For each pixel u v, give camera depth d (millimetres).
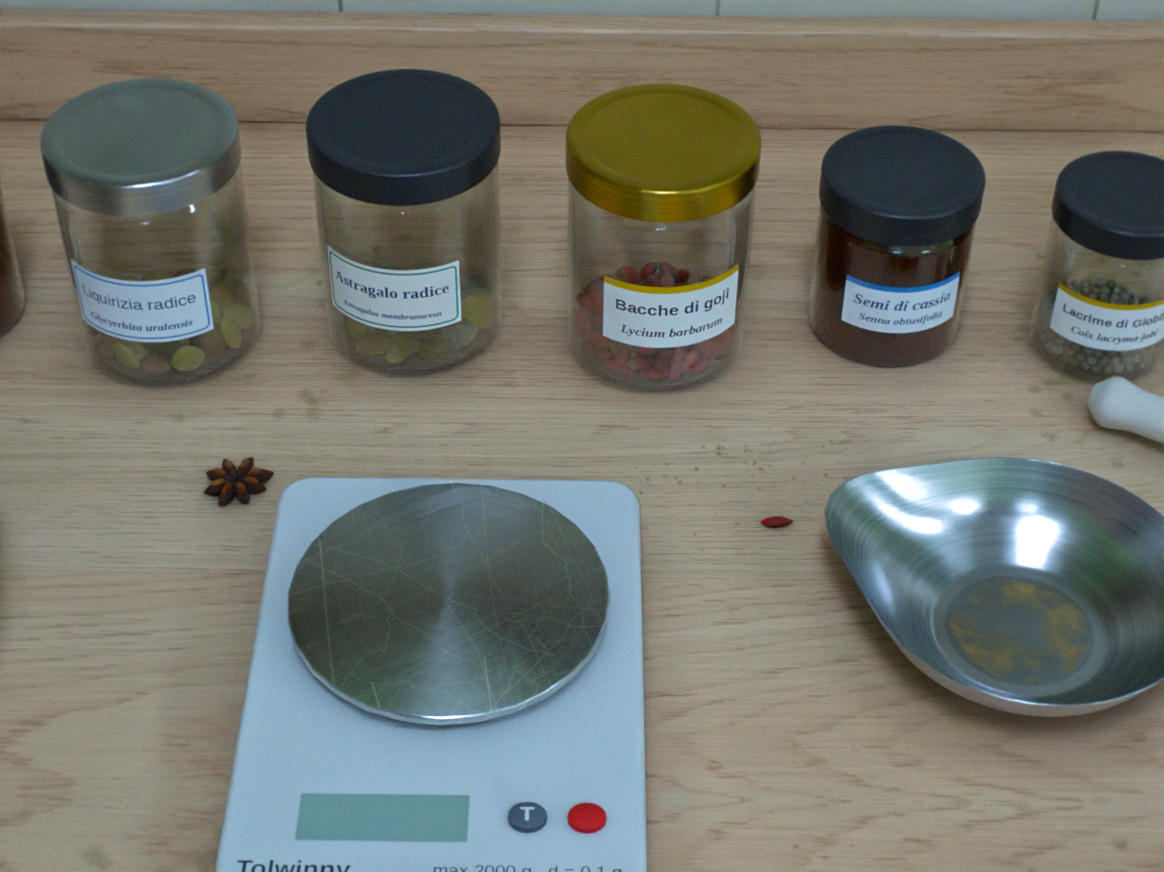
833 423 912
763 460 894
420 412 916
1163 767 767
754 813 750
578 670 749
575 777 722
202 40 1056
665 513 868
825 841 741
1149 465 893
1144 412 887
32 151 1069
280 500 828
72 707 786
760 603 829
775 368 941
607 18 1059
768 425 911
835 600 831
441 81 910
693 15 1065
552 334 958
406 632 759
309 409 917
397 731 737
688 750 772
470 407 919
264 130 1085
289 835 702
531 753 730
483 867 693
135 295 888
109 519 863
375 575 781
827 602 830
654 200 850
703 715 785
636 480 884
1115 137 1086
